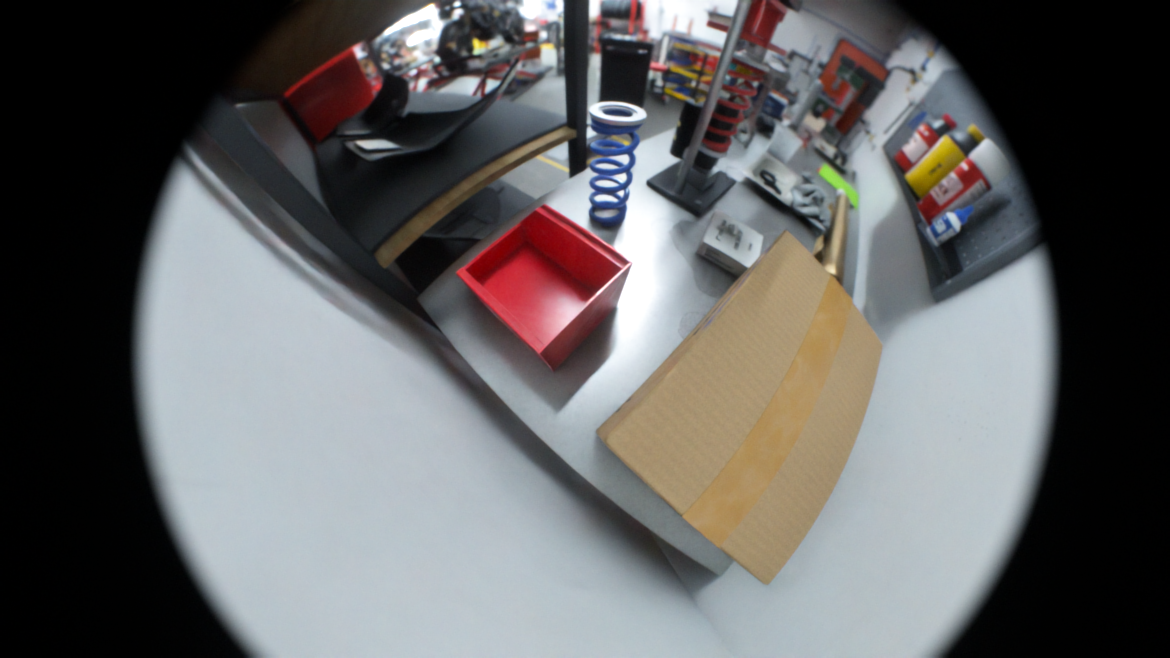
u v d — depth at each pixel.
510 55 1.577
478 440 0.299
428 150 0.311
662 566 0.343
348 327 0.198
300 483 0.056
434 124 0.414
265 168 0.077
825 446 0.170
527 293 0.372
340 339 0.169
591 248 0.282
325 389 0.113
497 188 0.842
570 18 0.187
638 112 0.233
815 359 0.194
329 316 0.171
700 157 0.395
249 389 0.051
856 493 0.181
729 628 0.173
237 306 0.056
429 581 0.076
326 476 0.073
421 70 2.036
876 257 0.382
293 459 0.059
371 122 0.473
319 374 0.115
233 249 0.057
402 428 0.173
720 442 0.171
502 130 0.407
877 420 0.214
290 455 0.059
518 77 2.405
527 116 0.428
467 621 0.069
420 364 0.333
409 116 0.395
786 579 0.178
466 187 0.361
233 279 0.055
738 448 0.170
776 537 0.147
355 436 0.114
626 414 0.187
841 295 0.220
